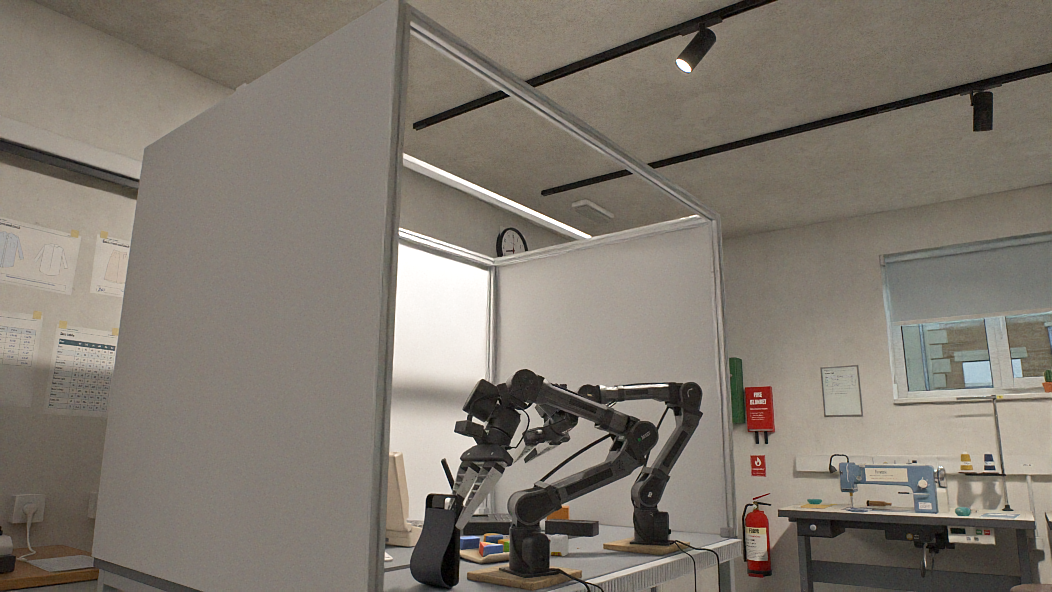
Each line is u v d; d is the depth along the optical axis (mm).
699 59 2294
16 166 2140
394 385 2256
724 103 2929
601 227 4631
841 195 3995
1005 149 3333
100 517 1484
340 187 1113
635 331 2284
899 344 4256
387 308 1021
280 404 1113
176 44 2499
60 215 2233
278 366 1136
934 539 3579
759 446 4468
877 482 3649
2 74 2134
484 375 2621
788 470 4332
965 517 3233
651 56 2577
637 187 3905
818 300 4411
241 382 1201
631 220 4482
